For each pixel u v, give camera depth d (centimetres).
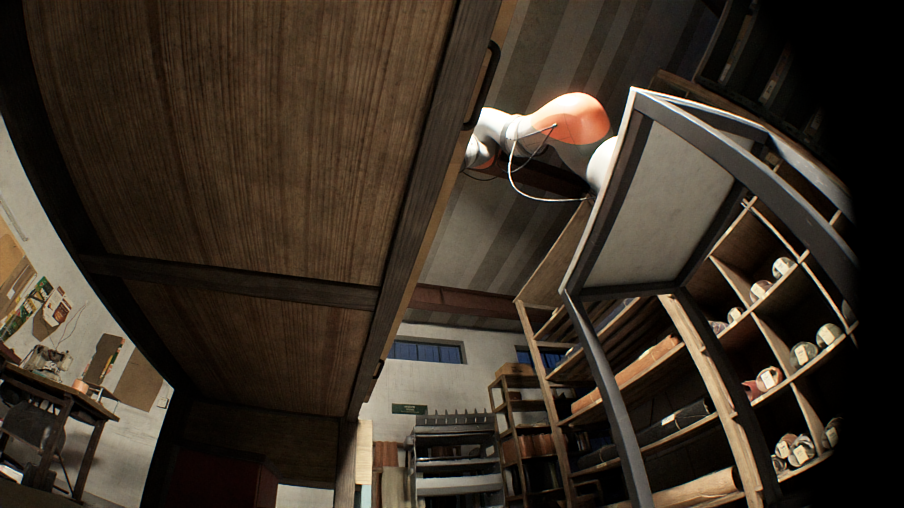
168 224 41.9
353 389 83.9
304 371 78.4
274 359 73.9
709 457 95.7
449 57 24.4
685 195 38.8
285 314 59.1
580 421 163.3
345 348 68.5
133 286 53.5
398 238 42.3
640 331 144.8
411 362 401.2
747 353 87.8
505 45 180.0
